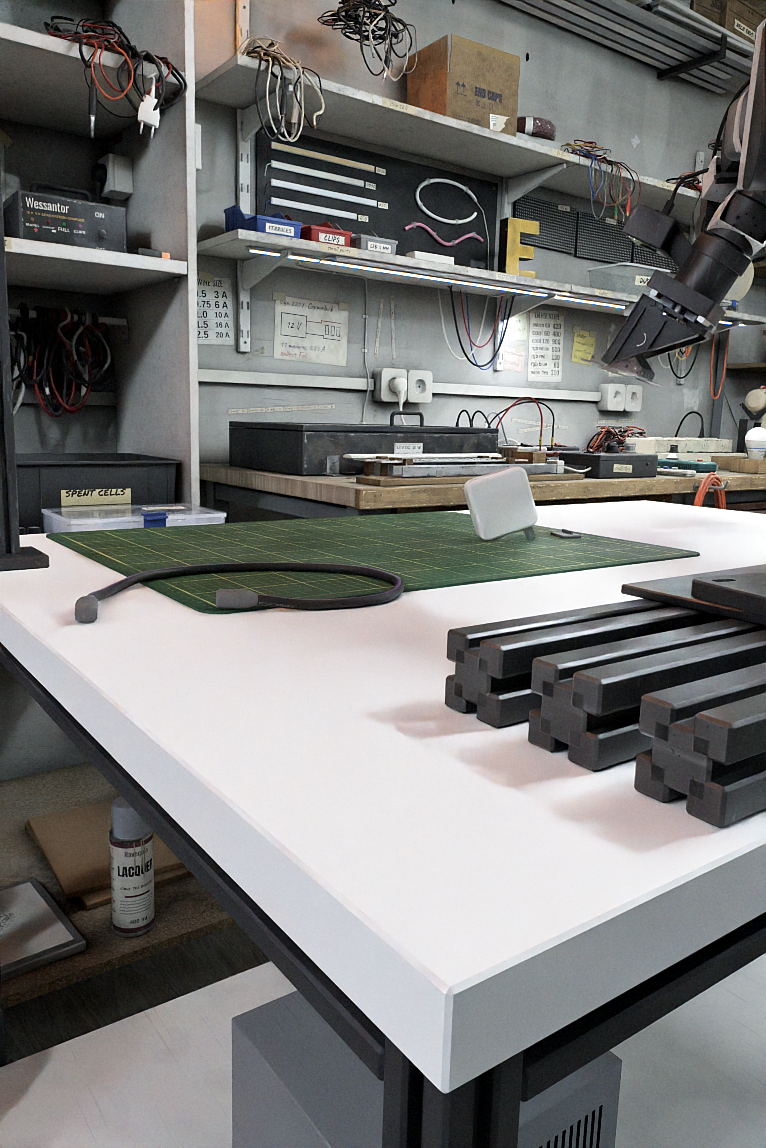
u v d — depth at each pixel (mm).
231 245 1772
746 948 328
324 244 1815
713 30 2479
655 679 368
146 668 481
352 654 520
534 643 406
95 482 1472
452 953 233
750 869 299
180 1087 987
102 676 464
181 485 1589
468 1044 225
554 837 299
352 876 270
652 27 2381
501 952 234
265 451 1766
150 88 1374
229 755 362
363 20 1761
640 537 1088
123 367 1781
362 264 1906
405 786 337
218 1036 1069
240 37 1864
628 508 1452
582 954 248
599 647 398
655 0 2337
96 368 1714
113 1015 1425
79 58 1331
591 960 251
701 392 3086
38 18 1635
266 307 2019
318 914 270
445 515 1249
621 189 2451
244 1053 828
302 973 304
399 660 510
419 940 238
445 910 253
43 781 1826
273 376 2040
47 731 1872
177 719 403
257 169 1944
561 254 2562
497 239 2405
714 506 2083
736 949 324
